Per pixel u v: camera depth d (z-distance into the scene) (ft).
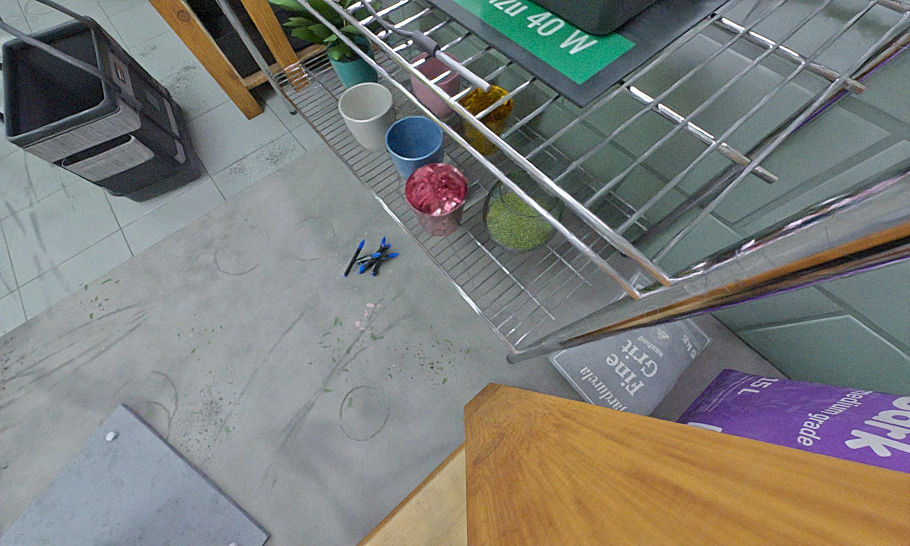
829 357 1.801
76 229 2.837
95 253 2.730
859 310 1.532
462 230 2.672
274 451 2.079
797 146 1.324
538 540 0.281
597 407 0.428
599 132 2.076
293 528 1.913
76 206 2.938
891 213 0.226
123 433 2.120
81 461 2.064
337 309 2.444
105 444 2.098
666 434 0.270
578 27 0.683
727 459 0.203
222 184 2.970
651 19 0.683
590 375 1.932
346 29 1.940
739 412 1.604
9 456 2.131
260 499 1.978
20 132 2.203
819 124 1.230
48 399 2.267
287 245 2.684
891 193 0.225
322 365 2.283
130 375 2.310
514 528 0.329
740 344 2.224
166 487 1.987
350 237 2.690
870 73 0.992
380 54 3.617
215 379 2.275
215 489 1.975
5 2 4.378
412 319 2.389
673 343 1.957
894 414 1.198
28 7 4.302
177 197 2.932
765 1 1.142
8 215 2.928
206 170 3.053
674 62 1.482
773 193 1.502
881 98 1.072
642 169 1.991
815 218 0.275
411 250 2.618
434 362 2.259
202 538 1.877
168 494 1.972
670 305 0.473
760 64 1.258
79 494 1.991
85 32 2.621
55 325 2.486
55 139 2.190
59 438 2.163
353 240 2.677
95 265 2.683
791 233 0.295
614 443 0.320
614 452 0.307
